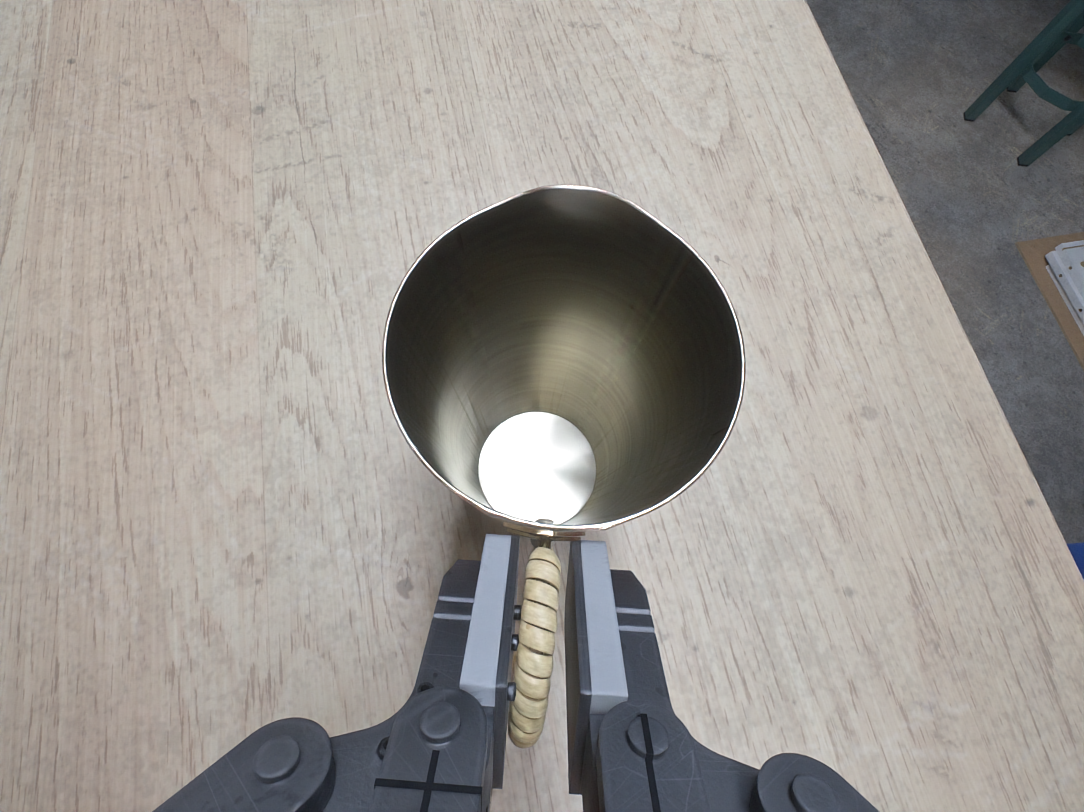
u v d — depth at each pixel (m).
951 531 0.236
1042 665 0.220
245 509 0.232
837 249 0.280
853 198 0.291
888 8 1.596
